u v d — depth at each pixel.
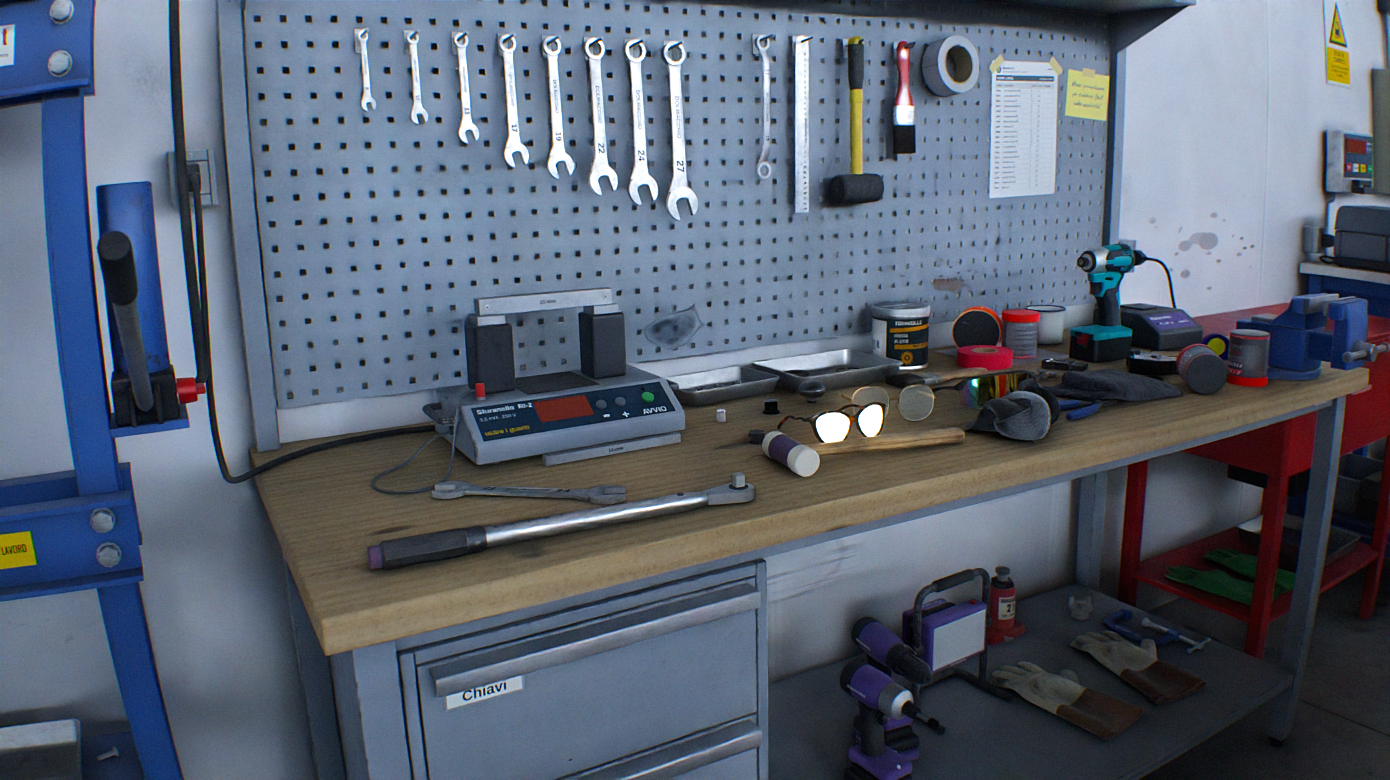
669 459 1.420
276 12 1.424
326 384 1.553
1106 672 2.117
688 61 1.775
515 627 1.083
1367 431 2.380
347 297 1.547
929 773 1.786
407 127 1.550
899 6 1.990
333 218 1.517
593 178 1.679
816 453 1.328
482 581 1.016
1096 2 2.128
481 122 1.607
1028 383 1.547
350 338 1.560
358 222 1.537
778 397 1.783
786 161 1.915
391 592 0.994
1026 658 2.193
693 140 1.806
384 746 1.024
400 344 1.601
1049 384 1.840
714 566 1.212
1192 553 2.699
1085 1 2.118
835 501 1.234
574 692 1.134
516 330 1.696
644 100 1.744
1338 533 2.694
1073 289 2.390
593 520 1.142
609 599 1.142
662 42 1.743
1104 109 2.340
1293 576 2.460
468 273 1.637
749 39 1.829
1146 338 2.145
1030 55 2.192
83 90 1.171
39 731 1.279
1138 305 2.258
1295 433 2.167
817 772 1.800
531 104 1.643
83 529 1.169
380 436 1.569
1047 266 2.331
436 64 1.556
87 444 1.166
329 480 1.359
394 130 1.541
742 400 1.766
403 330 1.600
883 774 1.649
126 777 1.247
